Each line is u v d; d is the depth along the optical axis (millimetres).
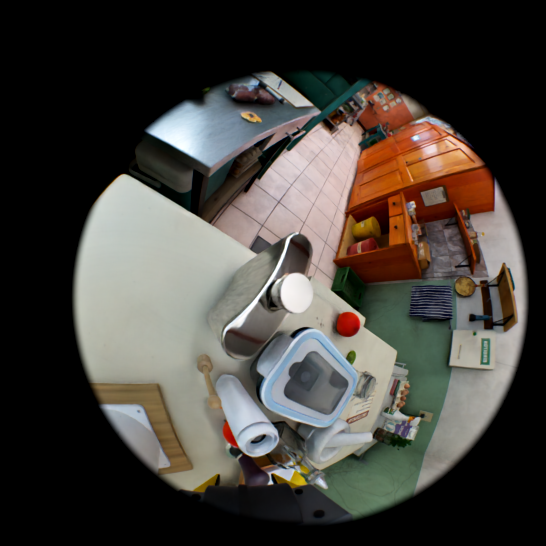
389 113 2639
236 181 676
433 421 639
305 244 107
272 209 1205
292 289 79
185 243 164
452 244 1045
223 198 641
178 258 159
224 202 647
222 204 641
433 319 998
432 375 840
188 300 169
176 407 138
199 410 159
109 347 90
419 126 1275
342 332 318
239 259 215
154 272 138
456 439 430
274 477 95
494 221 652
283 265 95
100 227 78
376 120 3156
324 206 1629
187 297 168
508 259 528
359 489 308
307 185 1476
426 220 1357
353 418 414
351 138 2615
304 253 106
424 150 1051
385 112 2671
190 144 139
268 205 1180
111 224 89
